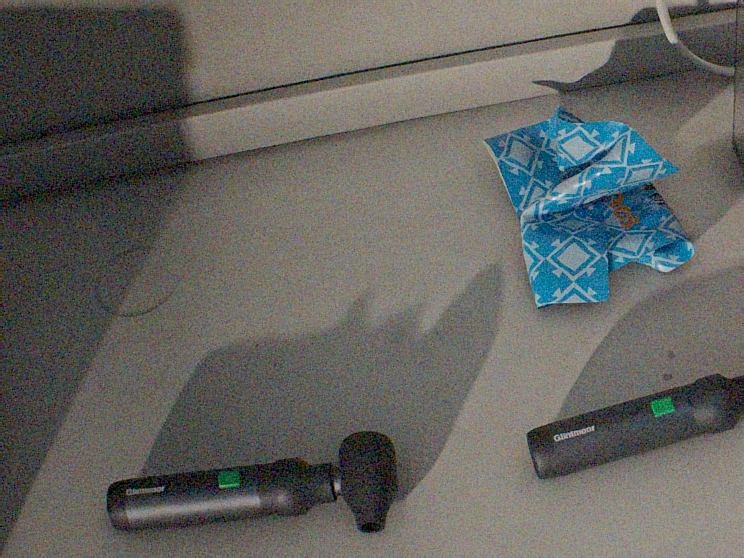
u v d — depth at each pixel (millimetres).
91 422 806
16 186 915
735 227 913
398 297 872
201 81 917
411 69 948
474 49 962
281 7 891
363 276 883
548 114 978
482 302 871
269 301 869
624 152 869
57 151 904
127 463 788
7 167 900
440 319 862
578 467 780
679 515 777
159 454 793
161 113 920
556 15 959
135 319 857
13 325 852
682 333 858
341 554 756
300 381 830
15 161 899
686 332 858
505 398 825
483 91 971
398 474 790
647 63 991
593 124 876
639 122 973
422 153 952
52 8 838
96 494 774
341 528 766
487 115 977
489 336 854
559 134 880
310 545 759
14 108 885
